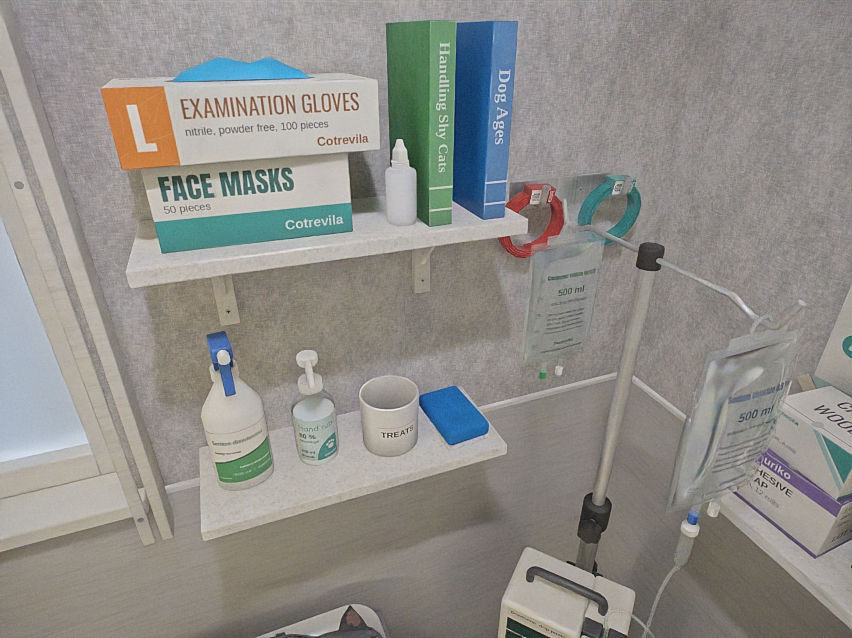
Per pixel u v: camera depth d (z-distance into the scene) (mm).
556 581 710
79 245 558
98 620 832
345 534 951
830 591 568
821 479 582
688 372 895
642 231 898
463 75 590
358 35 605
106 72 536
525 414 986
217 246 528
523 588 729
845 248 634
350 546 969
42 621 794
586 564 778
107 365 617
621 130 793
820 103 632
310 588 980
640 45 742
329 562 967
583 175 800
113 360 617
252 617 957
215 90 457
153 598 853
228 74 491
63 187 539
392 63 603
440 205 578
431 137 541
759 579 827
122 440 718
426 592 1118
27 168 547
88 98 540
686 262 859
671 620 1039
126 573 812
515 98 709
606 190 778
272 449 764
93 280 587
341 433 794
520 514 1118
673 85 792
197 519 816
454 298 816
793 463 612
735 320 792
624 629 679
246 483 690
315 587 983
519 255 787
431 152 548
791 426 608
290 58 591
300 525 901
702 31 761
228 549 866
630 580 1142
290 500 680
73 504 734
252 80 497
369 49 616
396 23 570
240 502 677
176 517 800
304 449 720
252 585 922
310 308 734
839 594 565
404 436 737
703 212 812
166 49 546
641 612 1126
